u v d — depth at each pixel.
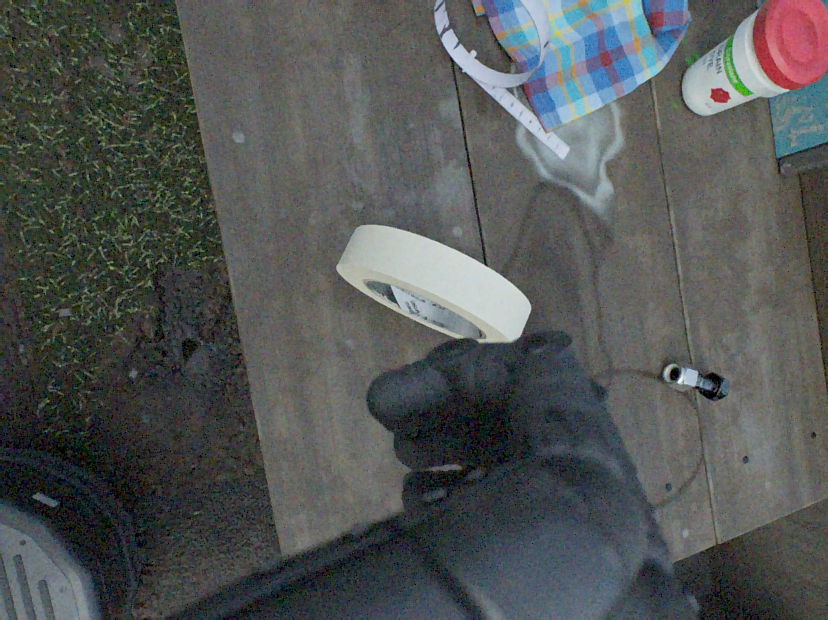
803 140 0.414
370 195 0.321
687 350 0.406
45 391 0.932
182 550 0.963
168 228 1.001
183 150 1.005
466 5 0.344
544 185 0.363
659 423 0.396
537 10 0.269
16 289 0.934
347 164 0.316
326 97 0.312
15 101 0.920
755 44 0.328
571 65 0.364
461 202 0.341
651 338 0.394
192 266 1.015
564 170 0.369
